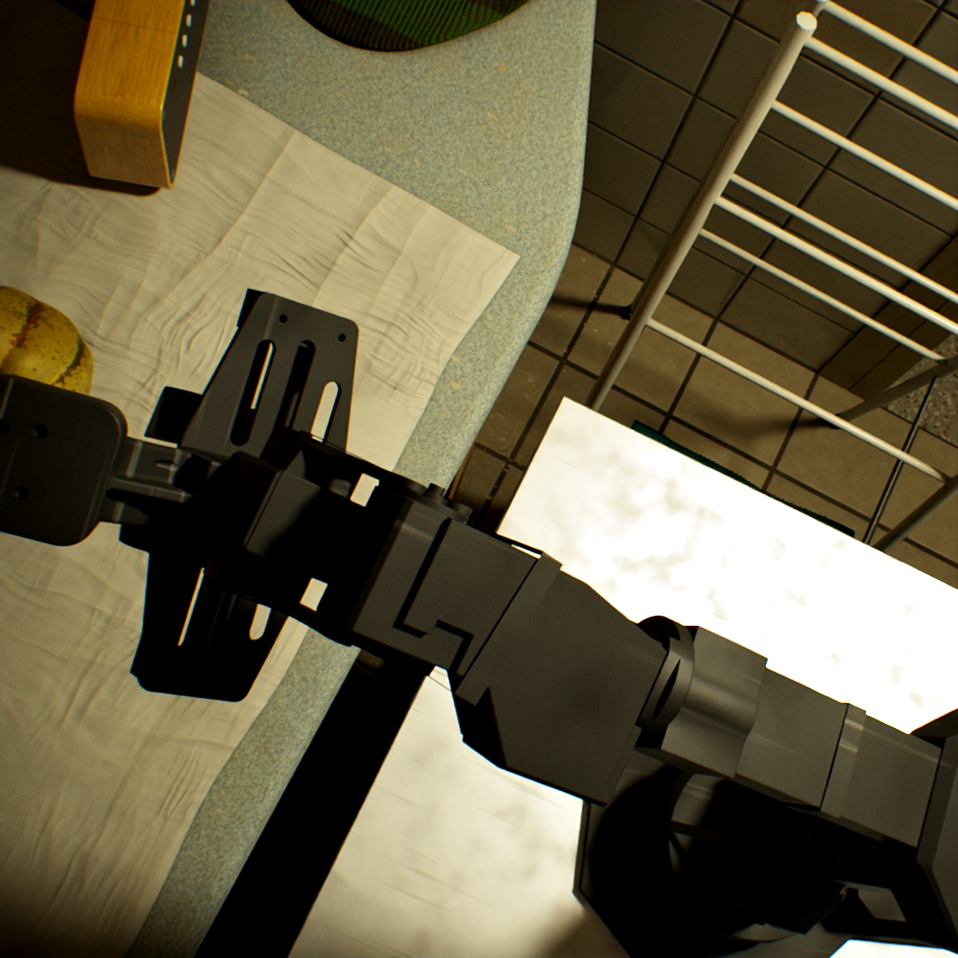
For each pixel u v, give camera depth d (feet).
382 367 2.987
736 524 3.557
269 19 3.117
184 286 2.940
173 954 2.653
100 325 2.885
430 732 3.283
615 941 3.264
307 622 1.535
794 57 3.015
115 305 2.901
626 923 3.250
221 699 1.812
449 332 3.035
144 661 1.739
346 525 1.620
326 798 5.523
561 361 6.136
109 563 2.783
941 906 1.886
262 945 5.354
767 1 4.295
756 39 4.478
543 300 3.119
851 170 4.888
